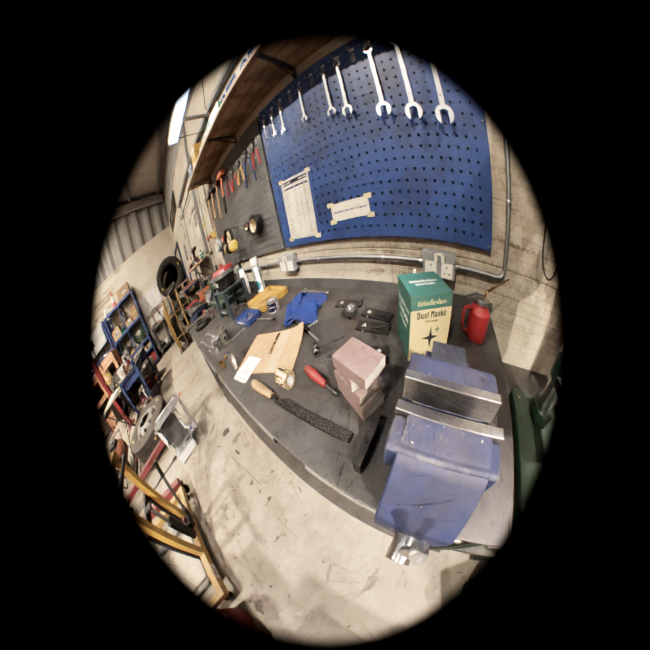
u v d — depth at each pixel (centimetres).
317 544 76.5
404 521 13.7
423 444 14.2
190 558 54.4
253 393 54.7
